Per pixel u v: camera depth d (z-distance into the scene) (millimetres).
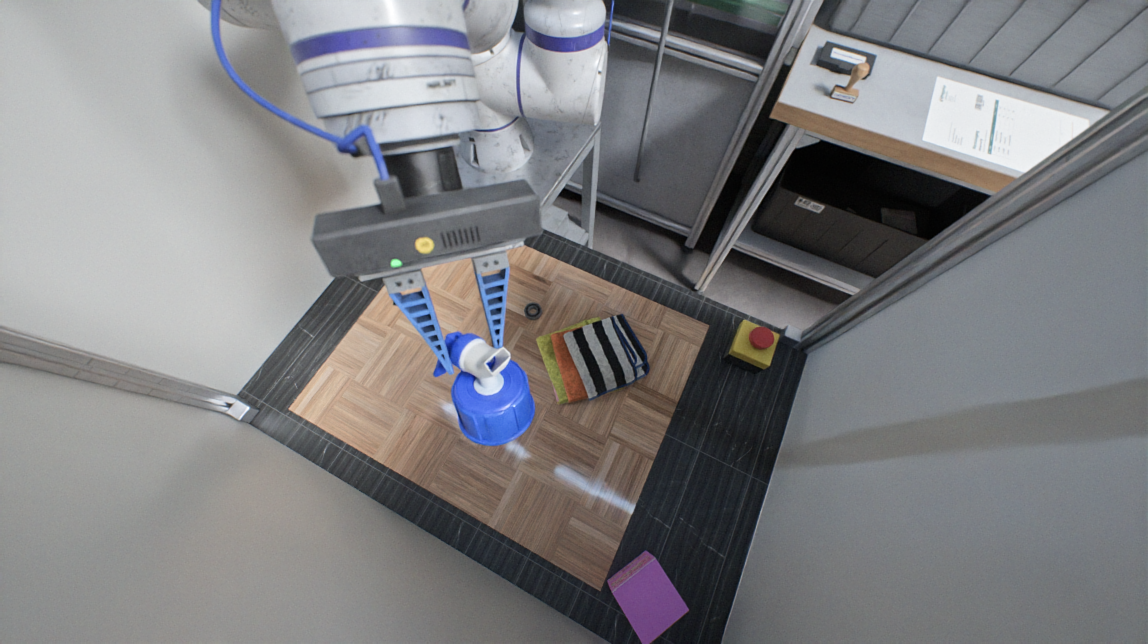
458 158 1051
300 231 704
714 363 747
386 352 756
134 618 206
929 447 380
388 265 224
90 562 226
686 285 1668
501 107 871
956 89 843
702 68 1072
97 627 191
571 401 699
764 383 732
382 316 784
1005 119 810
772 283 1671
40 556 213
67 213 437
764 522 623
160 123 475
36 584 196
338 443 694
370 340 765
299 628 265
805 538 503
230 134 545
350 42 195
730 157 1254
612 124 1360
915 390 433
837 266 1462
